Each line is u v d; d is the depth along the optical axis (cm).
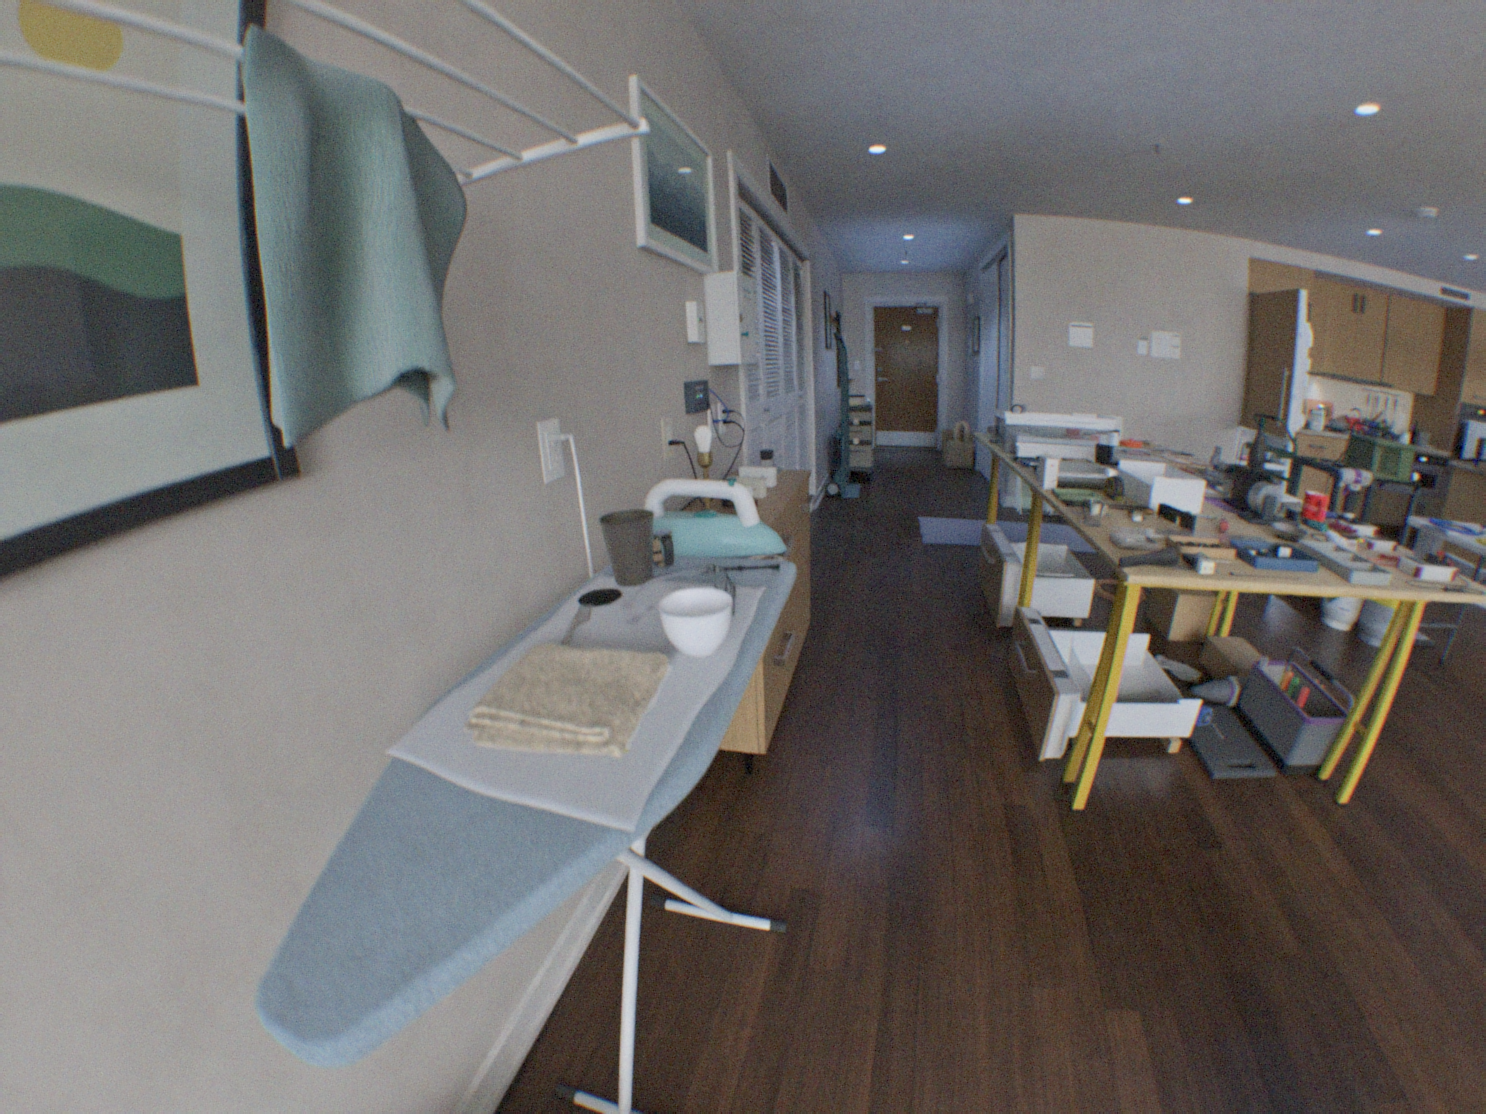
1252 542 108.2
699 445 138.6
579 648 64.0
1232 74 122.5
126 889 30.8
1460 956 58.8
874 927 115.3
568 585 111.3
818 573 332.2
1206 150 190.6
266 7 32.7
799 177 317.6
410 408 67.8
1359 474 118.7
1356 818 106.6
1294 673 151.8
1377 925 75.9
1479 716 123.0
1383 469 199.0
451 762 48.0
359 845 37.5
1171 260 344.6
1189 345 364.4
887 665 228.7
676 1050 89.7
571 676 59.0
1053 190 302.6
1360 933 76.3
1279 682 157.5
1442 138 100.6
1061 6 114.9
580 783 45.6
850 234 478.9
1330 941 78.2
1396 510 337.4
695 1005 99.5
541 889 35.2
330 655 57.5
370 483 62.5
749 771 170.8
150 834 34.2
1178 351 369.4
